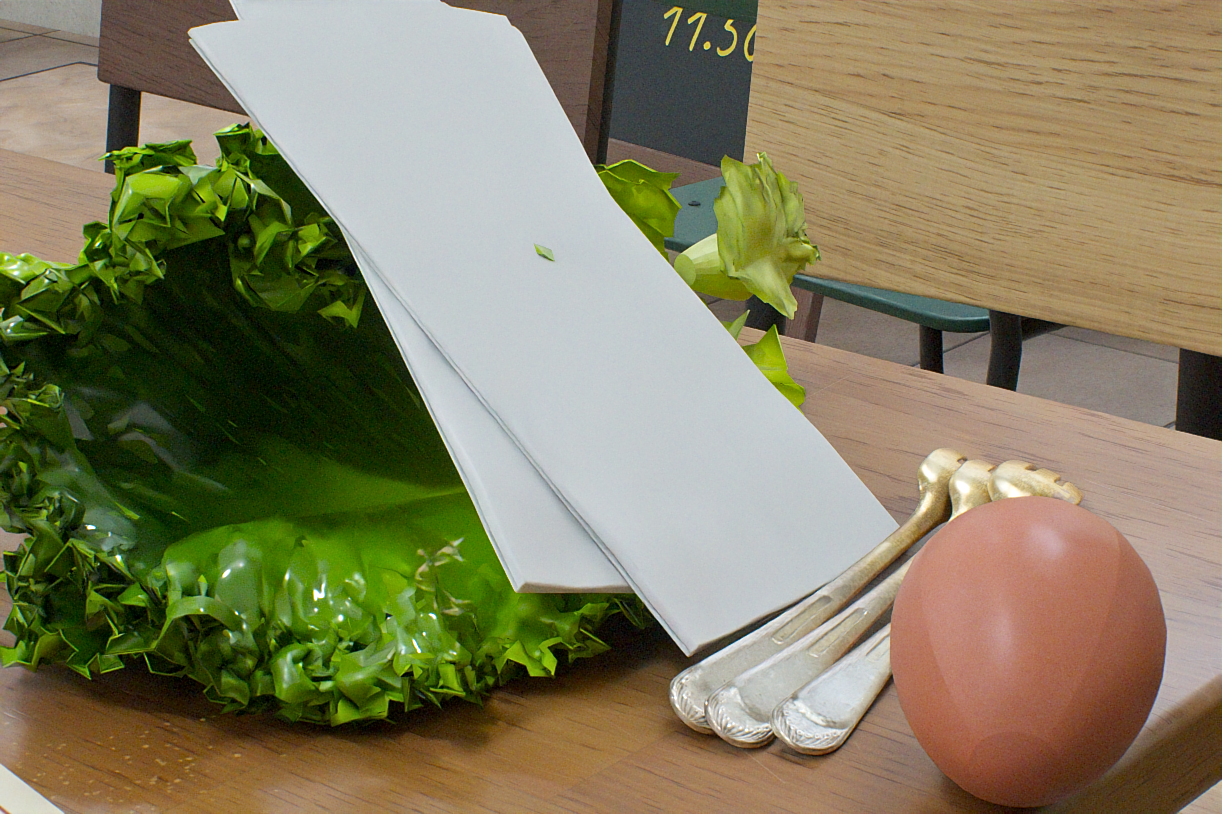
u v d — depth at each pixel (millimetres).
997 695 554
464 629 639
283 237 695
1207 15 1186
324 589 637
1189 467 770
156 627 618
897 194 1286
